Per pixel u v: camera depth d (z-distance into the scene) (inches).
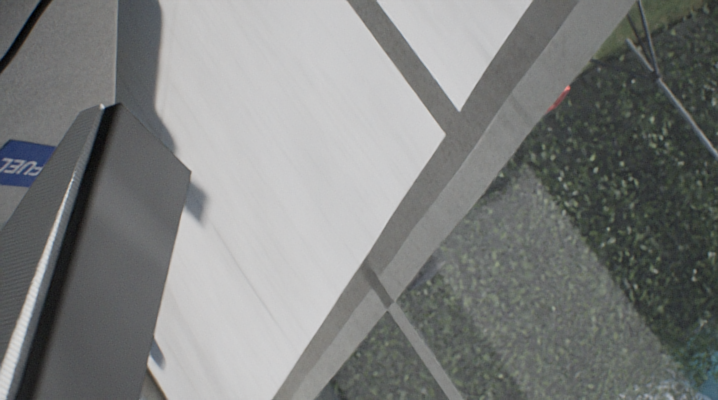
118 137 3.06
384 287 33.12
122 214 3.00
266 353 48.47
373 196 30.68
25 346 2.64
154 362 75.66
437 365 32.58
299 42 29.99
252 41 32.88
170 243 3.18
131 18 42.28
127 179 3.05
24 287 2.72
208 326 55.84
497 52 21.94
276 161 35.96
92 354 2.75
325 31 28.41
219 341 55.30
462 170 25.67
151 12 39.76
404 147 27.73
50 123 34.71
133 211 3.05
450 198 26.81
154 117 45.98
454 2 22.51
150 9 39.70
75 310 2.73
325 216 34.62
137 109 47.76
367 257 33.14
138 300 2.98
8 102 31.78
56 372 2.61
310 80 30.55
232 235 44.26
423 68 24.89
